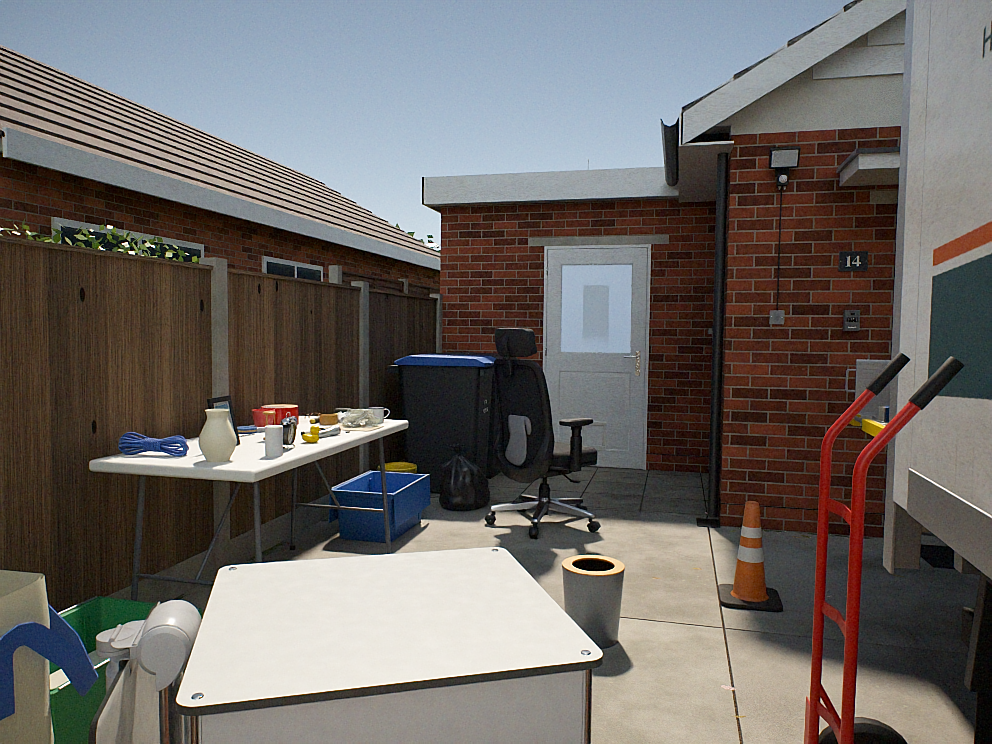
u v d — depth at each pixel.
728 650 2.846
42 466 2.622
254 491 2.720
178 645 0.851
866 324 4.382
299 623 0.898
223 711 0.706
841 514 1.732
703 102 4.355
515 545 4.197
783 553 4.098
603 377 6.585
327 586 1.029
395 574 1.082
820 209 4.411
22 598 1.431
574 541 4.289
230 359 3.710
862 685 2.567
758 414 4.562
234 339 3.740
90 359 2.826
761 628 3.053
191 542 3.445
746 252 4.528
